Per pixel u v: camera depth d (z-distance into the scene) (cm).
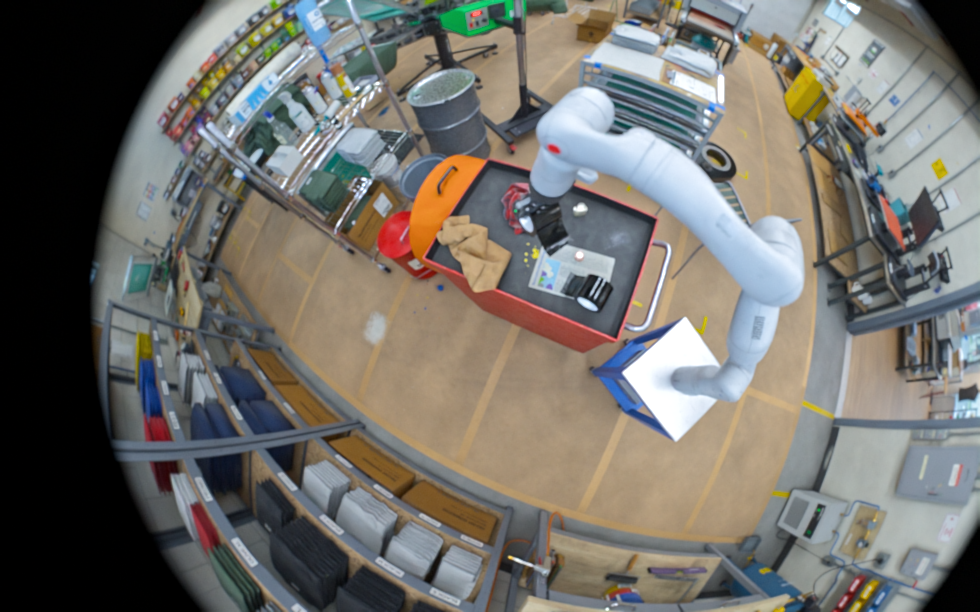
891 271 104.1
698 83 108.9
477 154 181.6
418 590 49.0
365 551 53.2
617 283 84.4
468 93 130.0
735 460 151.2
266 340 152.9
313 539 43.7
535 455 150.3
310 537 43.6
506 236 86.6
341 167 129.3
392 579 48.8
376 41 146.9
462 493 133.4
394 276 171.7
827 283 188.4
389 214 154.3
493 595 93.9
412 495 109.9
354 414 148.0
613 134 156.5
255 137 109.6
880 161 129.1
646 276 178.6
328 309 163.6
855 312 171.3
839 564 59.9
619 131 154.3
